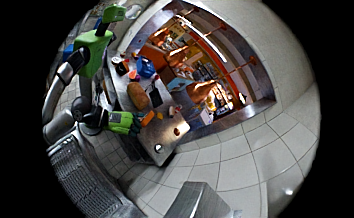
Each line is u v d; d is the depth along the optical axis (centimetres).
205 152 58.3
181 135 90.5
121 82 54.8
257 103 46.9
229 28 27.3
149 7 30.7
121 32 52.7
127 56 69.2
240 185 18.8
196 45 585.9
